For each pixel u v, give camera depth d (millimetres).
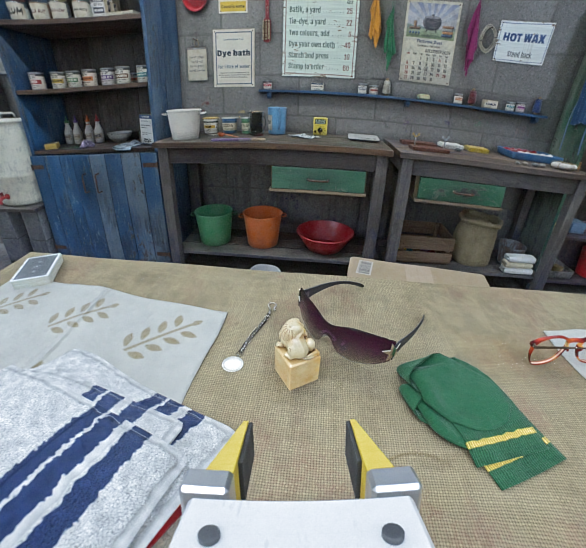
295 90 1759
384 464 111
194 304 452
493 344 387
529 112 1701
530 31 1504
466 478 240
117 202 1833
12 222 1944
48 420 214
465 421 279
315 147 1488
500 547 196
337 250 1903
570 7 1442
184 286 489
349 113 1846
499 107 1713
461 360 358
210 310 438
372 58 1678
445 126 1812
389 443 274
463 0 1478
